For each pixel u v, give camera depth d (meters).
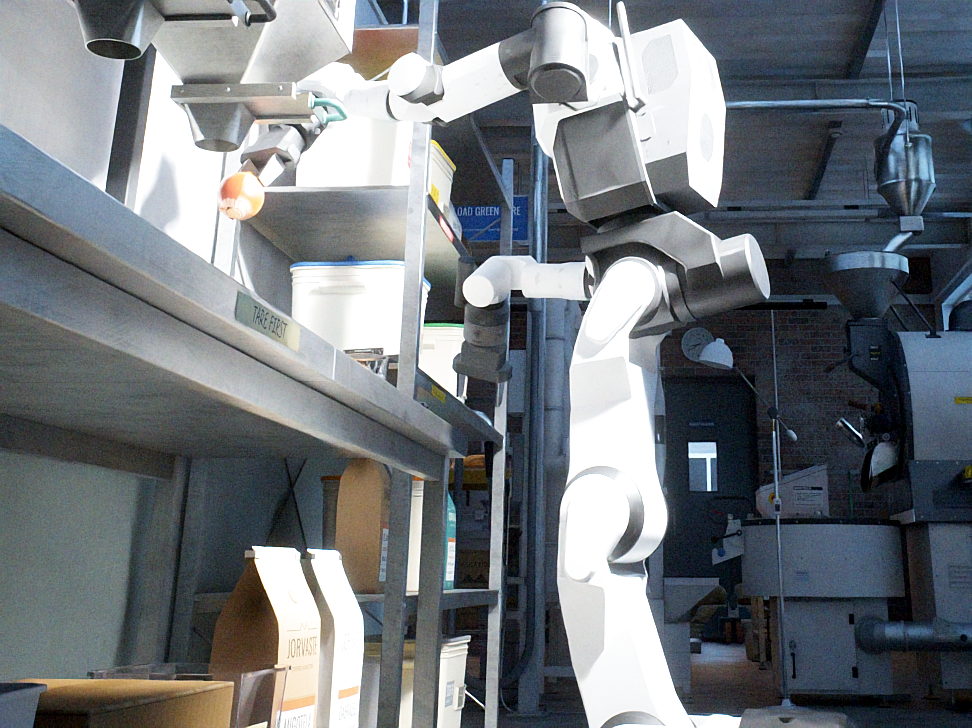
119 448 2.123
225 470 2.793
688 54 2.162
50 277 0.877
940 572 5.817
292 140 2.246
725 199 11.835
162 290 0.996
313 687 1.620
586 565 1.924
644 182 2.111
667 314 2.076
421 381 2.687
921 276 13.812
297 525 3.315
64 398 1.609
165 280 0.981
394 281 2.889
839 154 10.450
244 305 1.158
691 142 2.124
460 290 2.511
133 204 2.118
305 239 3.160
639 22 8.026
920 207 6.707
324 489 3.099
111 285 0.973
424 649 2.211
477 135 3.533
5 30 1.902
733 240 2.081
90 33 1.560
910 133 6.754
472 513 13.205
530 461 5.611
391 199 2.821
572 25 2.102
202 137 1.909
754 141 10.198
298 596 1.639
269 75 1.977
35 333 1.176
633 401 2.040
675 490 13.353
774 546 5.924
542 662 5.762
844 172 10.979
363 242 3.185
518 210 6.140
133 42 1.570
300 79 2.070
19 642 1.908
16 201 0.762
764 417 13.374
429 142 2.805
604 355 2.051
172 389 1.526
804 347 13.613
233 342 1.216
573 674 5.737
